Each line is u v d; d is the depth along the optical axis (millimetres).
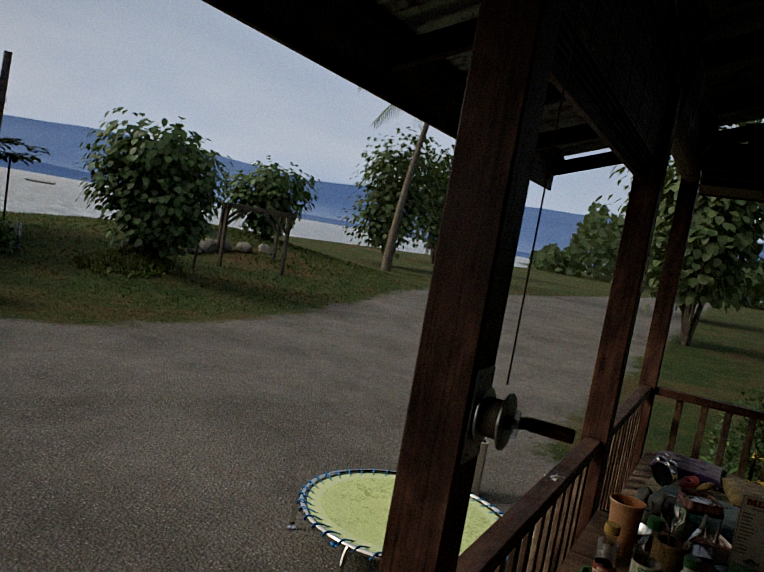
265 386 5662
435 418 1053
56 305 7618
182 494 3326
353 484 3263
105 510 3026
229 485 3530
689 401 3993
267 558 2852
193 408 4726
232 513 3214
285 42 1968
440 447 1049
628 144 2057
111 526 2894
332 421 4992
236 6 1770
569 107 3611
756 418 3830
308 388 5845
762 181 3741
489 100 1015
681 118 2619
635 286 2518
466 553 1427
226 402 5008
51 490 3128
